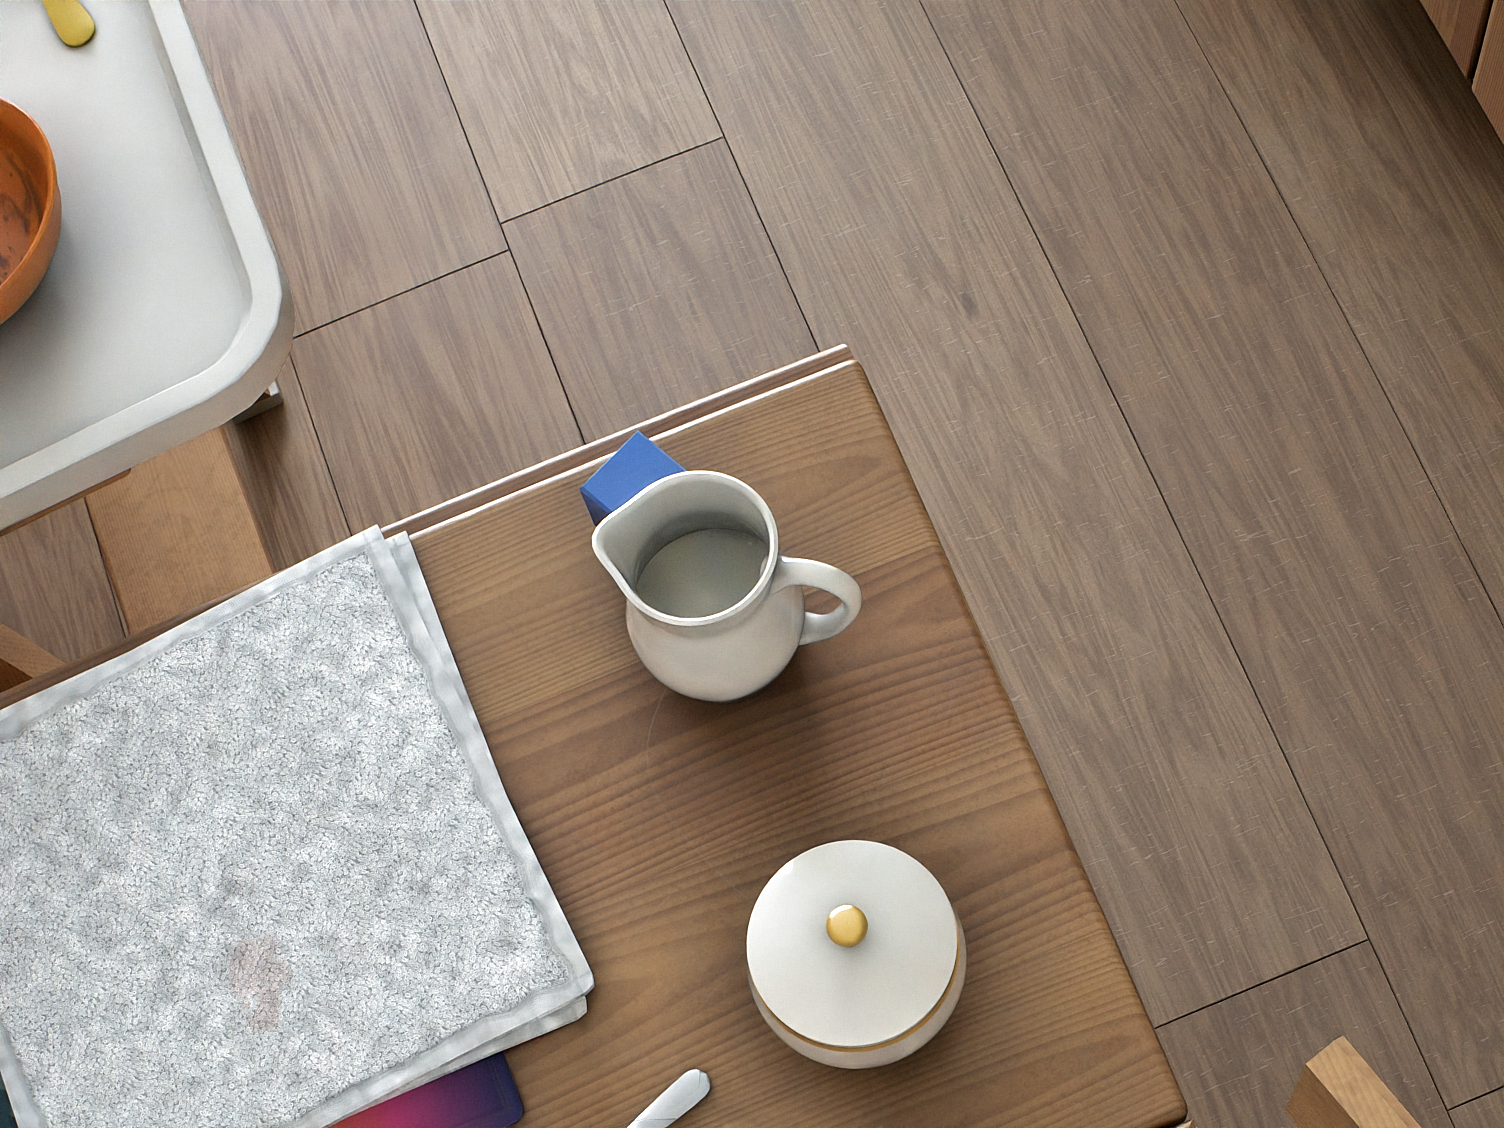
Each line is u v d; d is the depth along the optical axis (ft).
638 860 3.380
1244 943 5.866
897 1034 3.115
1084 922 3.340
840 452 3.515
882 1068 3.302
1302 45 6.449
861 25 6.505
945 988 3.128
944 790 3.390
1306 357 6.222
